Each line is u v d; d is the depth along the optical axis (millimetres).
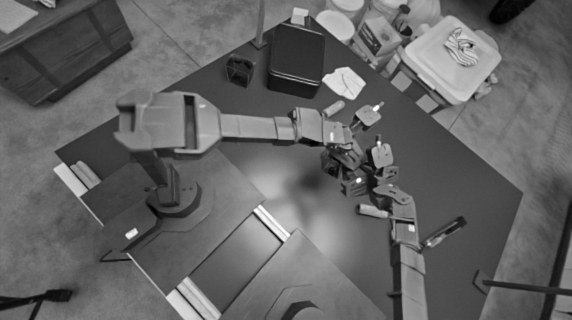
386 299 742
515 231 1807
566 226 1935
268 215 734
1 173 1248
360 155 551
